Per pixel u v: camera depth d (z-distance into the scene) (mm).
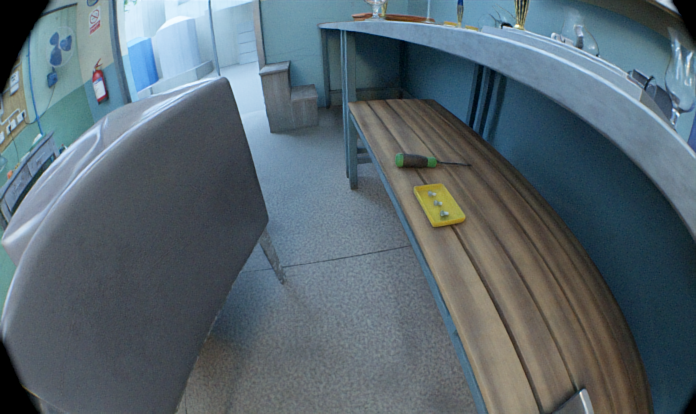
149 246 293
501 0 719
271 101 1642
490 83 990
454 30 179
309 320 791
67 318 120
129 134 230
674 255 255
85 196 168
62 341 98
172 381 313
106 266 207
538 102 795
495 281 371
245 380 618
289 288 879
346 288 884
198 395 546
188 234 385
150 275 295
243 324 764
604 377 200
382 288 882
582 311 302
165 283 330
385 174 601
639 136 55
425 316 797
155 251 307
